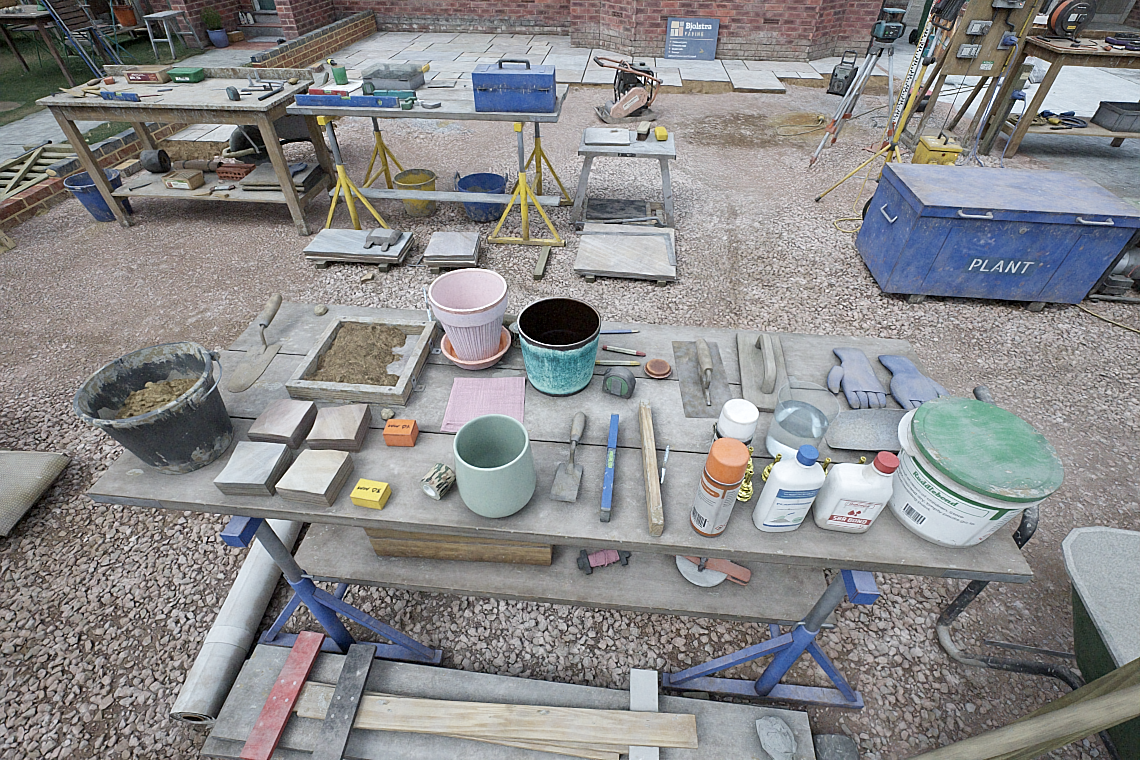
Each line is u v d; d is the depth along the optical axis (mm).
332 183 3724
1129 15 10270
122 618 1622
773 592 1419
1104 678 870
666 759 1264
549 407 1212
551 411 1203
